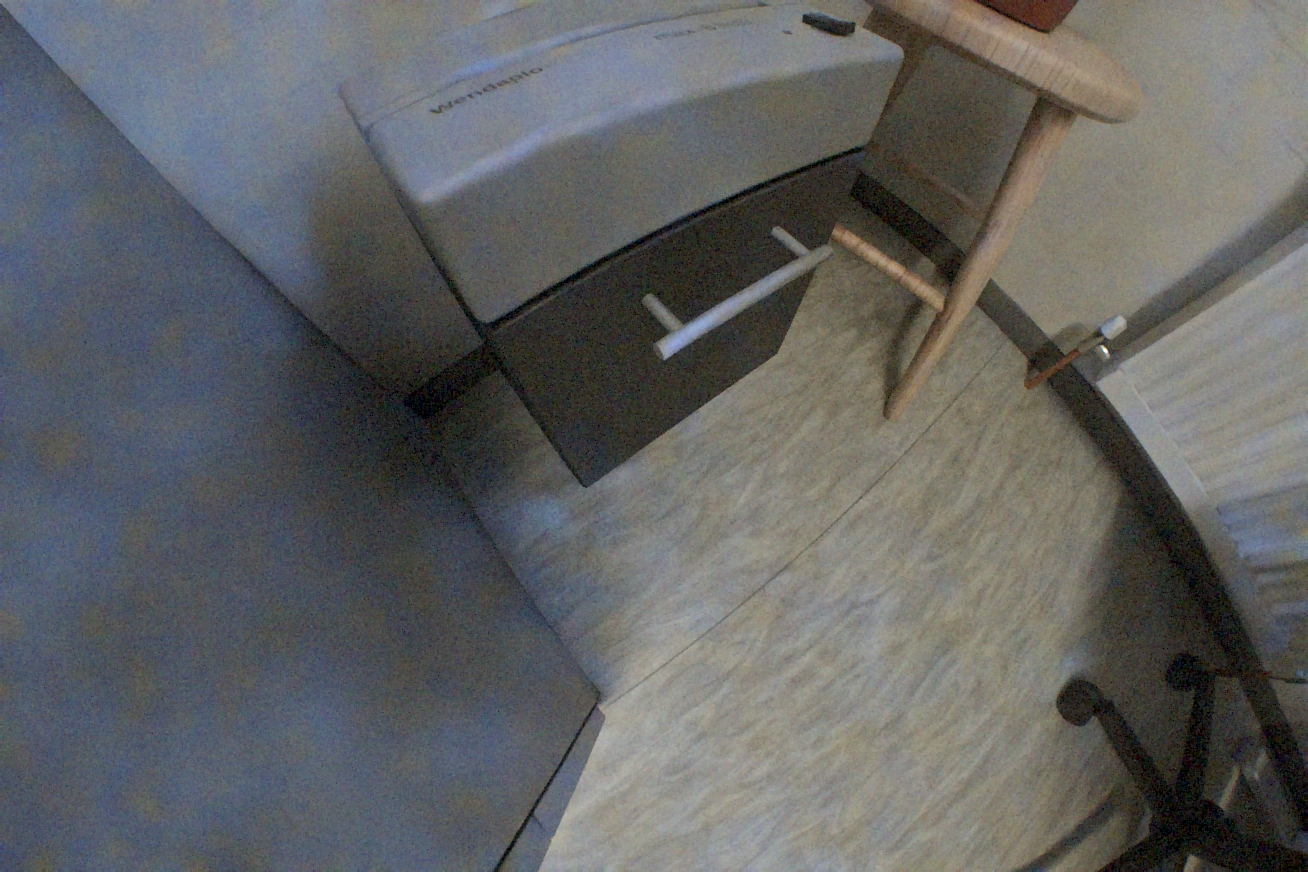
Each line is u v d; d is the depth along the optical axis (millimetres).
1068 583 476
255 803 62
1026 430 558
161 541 81
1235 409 274
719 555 494
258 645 98
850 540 501
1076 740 396
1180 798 271
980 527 506
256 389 178
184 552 88
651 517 508
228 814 54
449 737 160
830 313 614
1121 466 523
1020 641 452
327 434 240
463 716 183
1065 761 387
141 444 87
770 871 363
